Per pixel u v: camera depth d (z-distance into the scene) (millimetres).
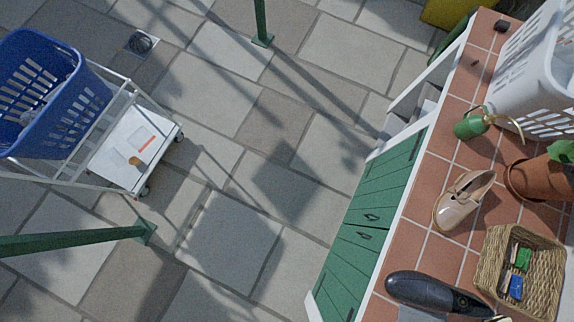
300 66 1842
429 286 645
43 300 1432
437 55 1800
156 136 1542
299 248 1521
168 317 1418
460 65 886
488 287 642
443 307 617
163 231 1536
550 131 735
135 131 1548
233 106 1755
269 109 1751
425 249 728
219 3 1976
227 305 1437
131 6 1959
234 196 1596
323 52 1874
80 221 1544
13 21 1910
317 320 1079
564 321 655
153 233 1532
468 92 860
